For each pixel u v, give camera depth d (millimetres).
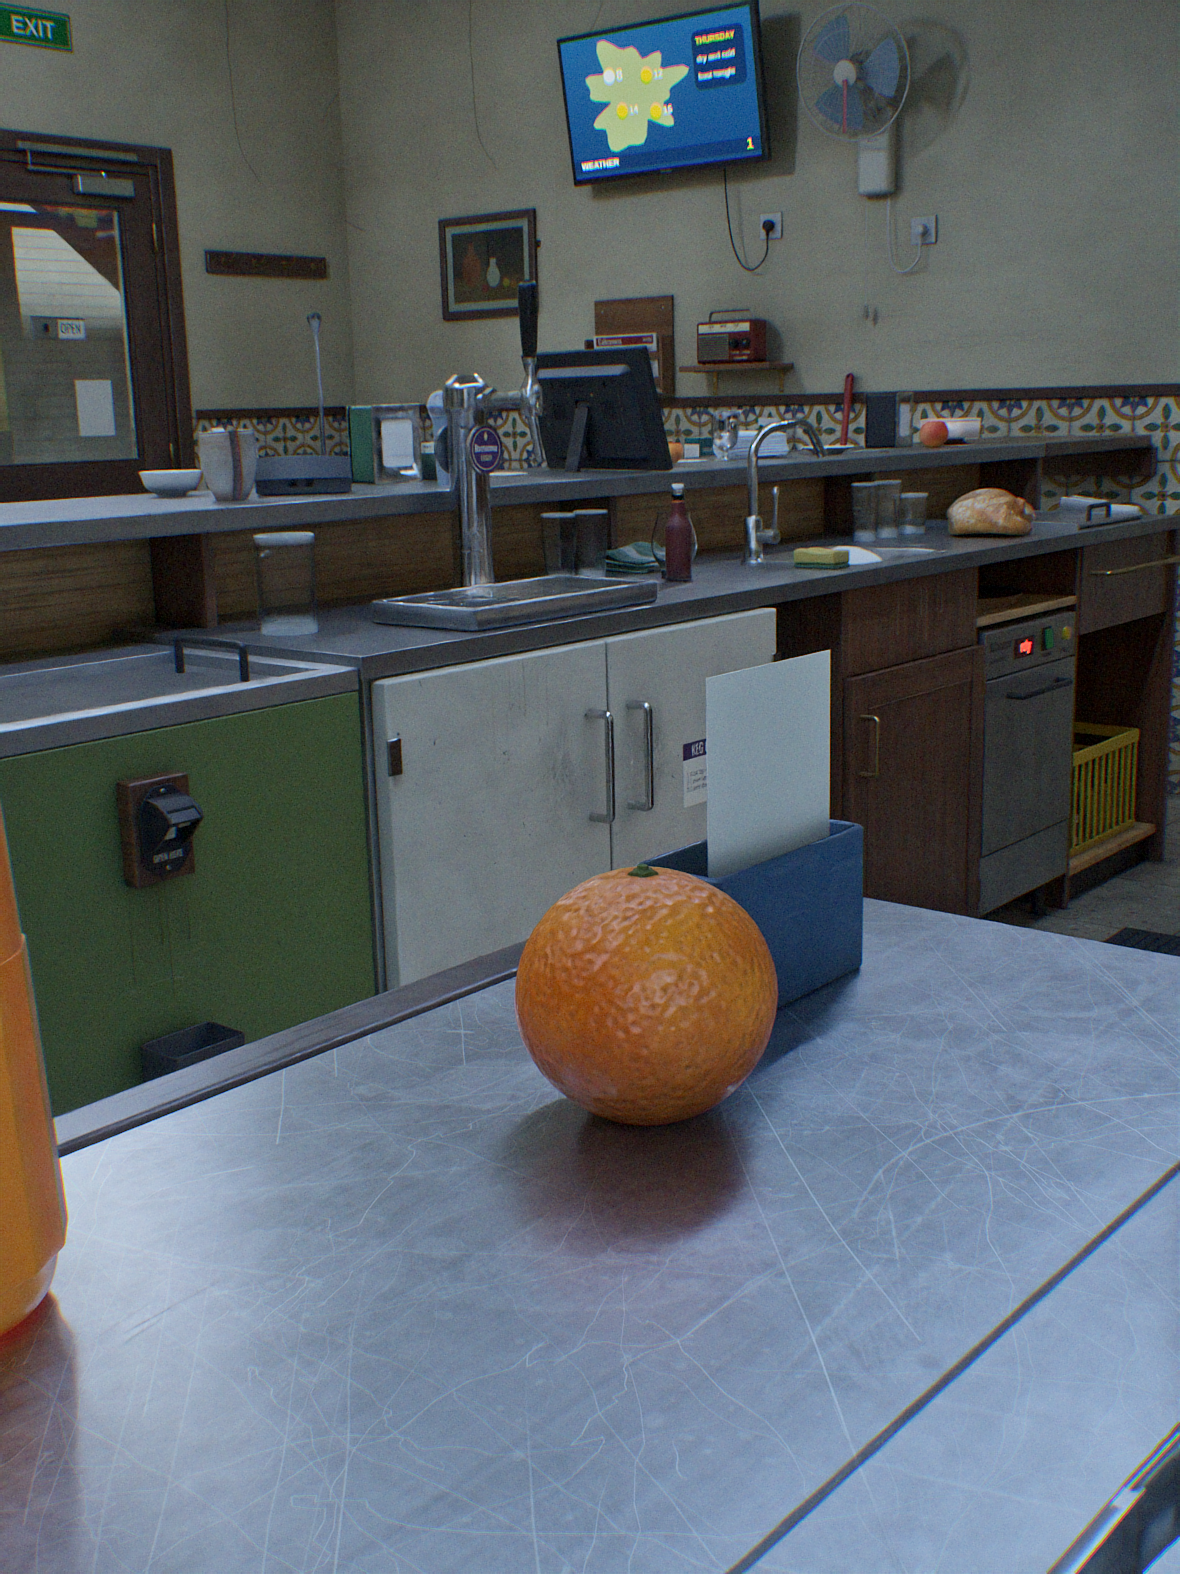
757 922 523
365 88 6833
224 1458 316
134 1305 371
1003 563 4008
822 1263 381
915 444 4650
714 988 430
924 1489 302
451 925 2373
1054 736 3876
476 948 2418
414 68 6646
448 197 6654
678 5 5826
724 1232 396
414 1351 350
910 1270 377
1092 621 3981
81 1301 373
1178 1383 332
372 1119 464
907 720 3334
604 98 5904
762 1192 416
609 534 3228
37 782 1872
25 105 5888
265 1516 299
